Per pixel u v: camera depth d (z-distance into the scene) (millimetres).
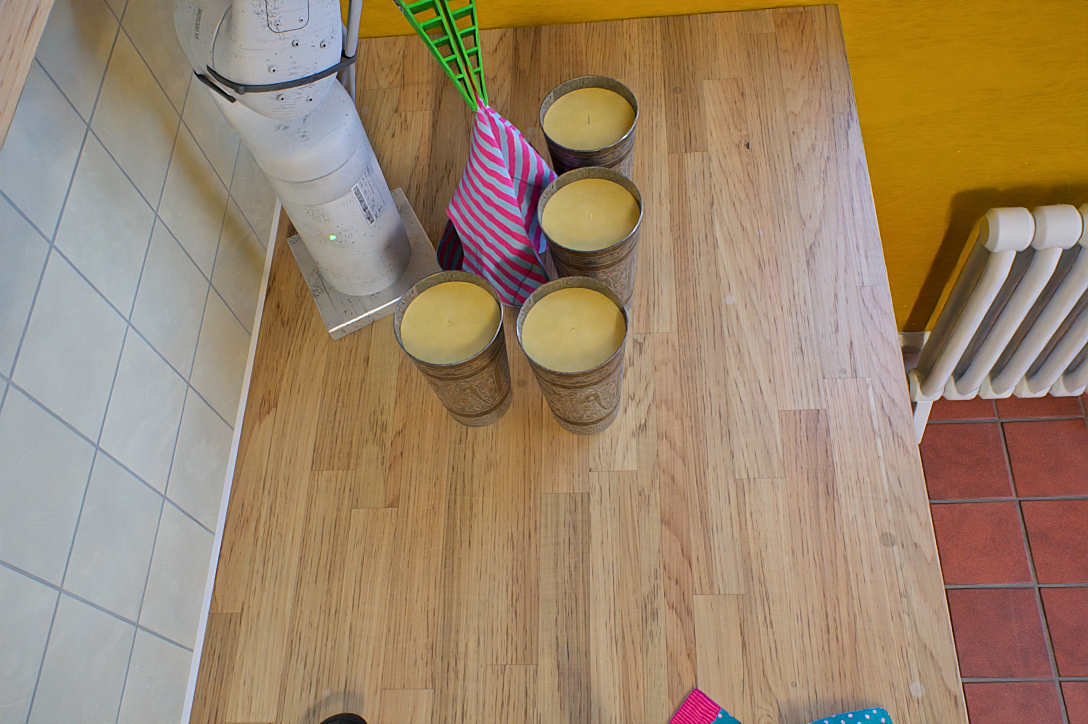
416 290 769
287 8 623
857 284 887
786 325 875
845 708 718
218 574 818
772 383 849
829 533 781
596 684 744
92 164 664
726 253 918
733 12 1066
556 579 786
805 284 893
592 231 787
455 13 726
